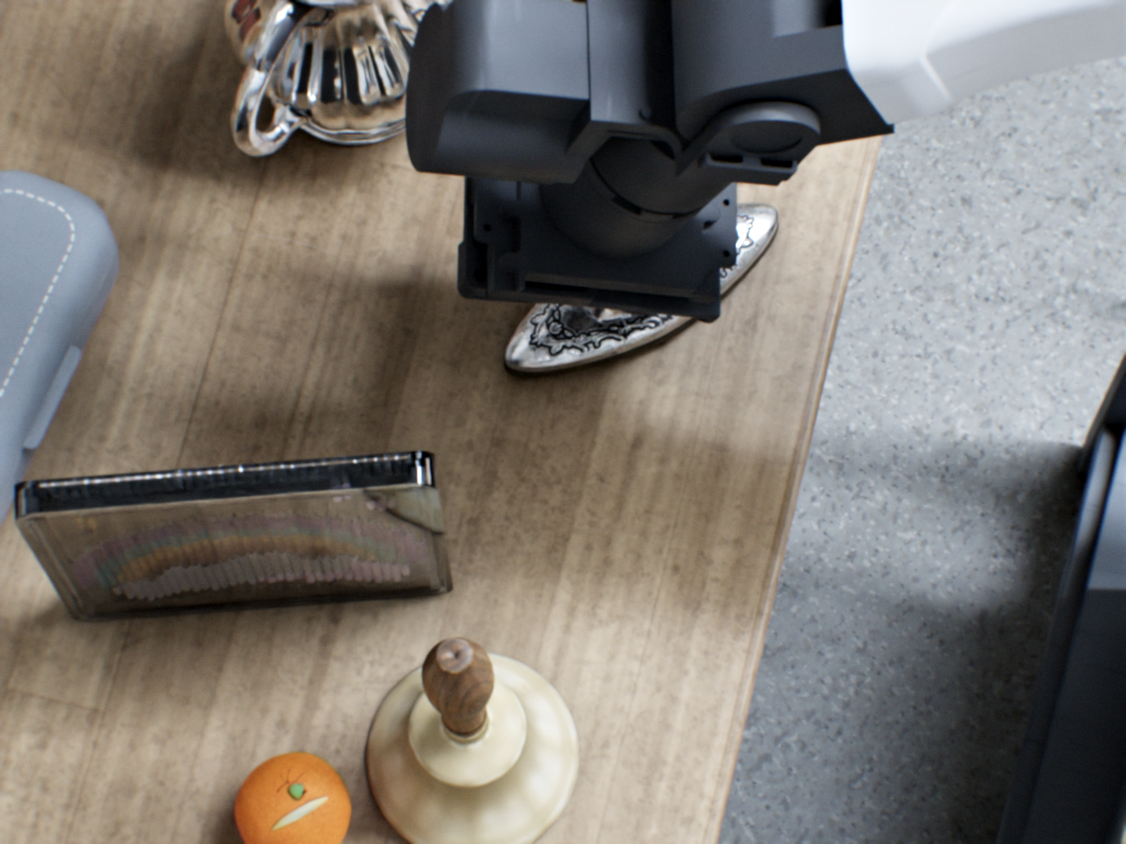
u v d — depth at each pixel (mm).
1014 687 2191
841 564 2218
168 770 1284
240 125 1249
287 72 1292
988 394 2253
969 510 2228
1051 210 2294
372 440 1324
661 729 1287
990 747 2179
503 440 1324
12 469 1293
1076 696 2035
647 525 1312
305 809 1237
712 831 1275
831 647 2200
